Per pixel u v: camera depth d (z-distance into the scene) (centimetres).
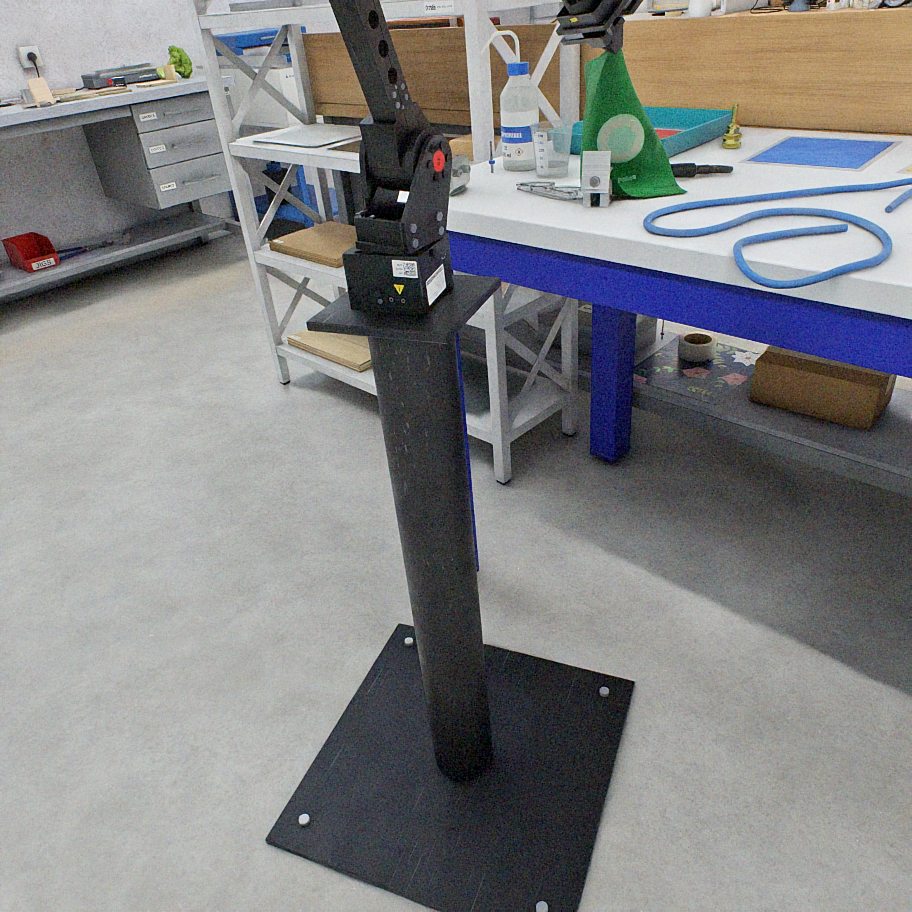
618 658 152.9
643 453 215.6
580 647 156.2
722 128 145.7
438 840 122.3
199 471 227.2
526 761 133.2
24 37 348.1
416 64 208.5
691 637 156.1
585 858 117.9
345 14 69.7
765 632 155.6
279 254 240.7
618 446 209.0
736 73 151.6
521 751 135.0
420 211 79.7
